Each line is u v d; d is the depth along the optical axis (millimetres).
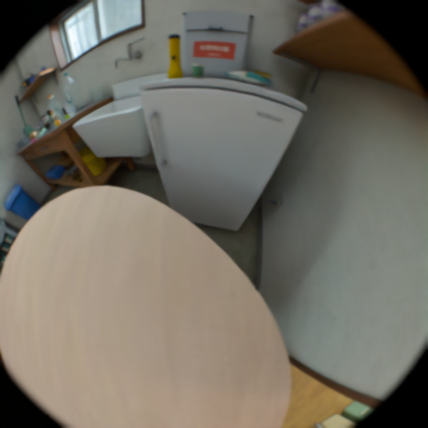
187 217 871
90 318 160
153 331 173
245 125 305
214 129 336
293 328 315
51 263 194
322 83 249
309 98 370
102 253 234
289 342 295
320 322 223
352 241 212
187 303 207
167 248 256
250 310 204
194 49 246
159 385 112
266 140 328
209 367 144
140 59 365
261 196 1067
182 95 252
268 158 381
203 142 383
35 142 326
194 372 137
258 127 300
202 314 198
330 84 210
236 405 91
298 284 392
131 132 452
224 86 222
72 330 131
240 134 333
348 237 228
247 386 118
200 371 139
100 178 880
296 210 523
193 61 295
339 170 274
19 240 188
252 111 264
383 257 114
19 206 463
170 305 202
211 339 175
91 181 732
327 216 324
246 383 122
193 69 224
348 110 182
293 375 403
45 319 115
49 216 260
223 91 233
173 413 73
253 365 145
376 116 96
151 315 188
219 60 285
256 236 952
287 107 226
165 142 400
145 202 308
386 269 99
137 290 208
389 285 81
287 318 372
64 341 108
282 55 258
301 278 386
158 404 83
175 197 691
